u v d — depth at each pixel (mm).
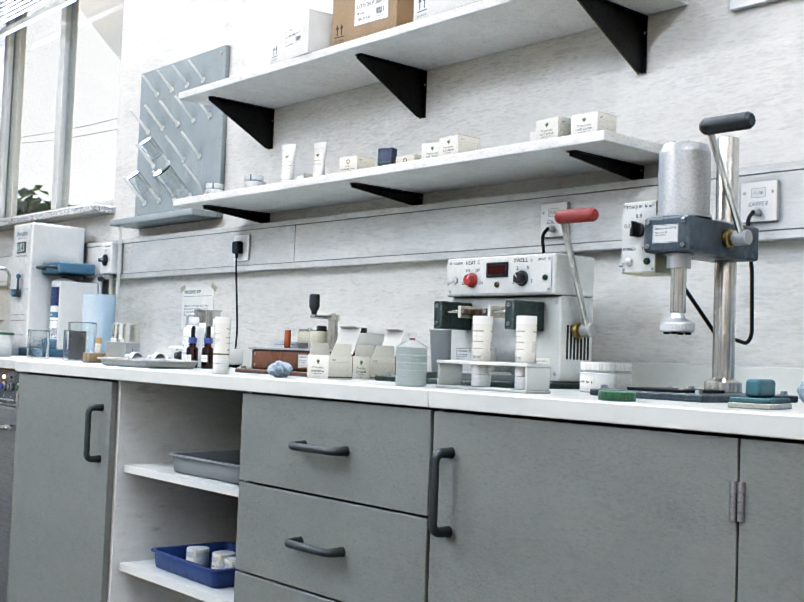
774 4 2241
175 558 2569
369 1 2830
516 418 1705
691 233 1789
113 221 4111
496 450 1732
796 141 2185
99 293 4025
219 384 2330
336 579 2011
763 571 1377
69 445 2873
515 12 2488
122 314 4273
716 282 1926
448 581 1794
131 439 2741
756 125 2254
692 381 2289
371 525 1947
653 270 1878
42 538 2961
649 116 2457
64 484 2881
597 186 2498
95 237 4490
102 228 4448
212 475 2474
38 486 3001
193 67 3849
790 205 2137
